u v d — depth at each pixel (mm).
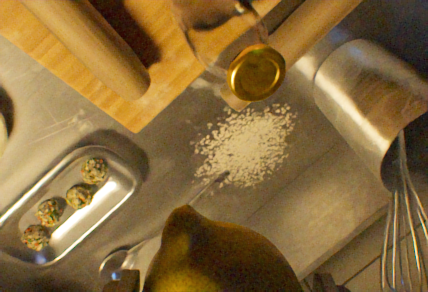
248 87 406
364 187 658
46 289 695
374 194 645
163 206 679
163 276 226
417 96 528
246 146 667
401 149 561
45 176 569
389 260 619
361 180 665
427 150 608
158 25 505
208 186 677
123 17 489
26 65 514
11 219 585
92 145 568
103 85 521
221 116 627
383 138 528
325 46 619
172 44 521
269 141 675
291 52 559
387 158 621
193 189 680
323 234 660
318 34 557
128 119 553
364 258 639
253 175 701
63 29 437
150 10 493
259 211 738
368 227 656
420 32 655
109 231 673
